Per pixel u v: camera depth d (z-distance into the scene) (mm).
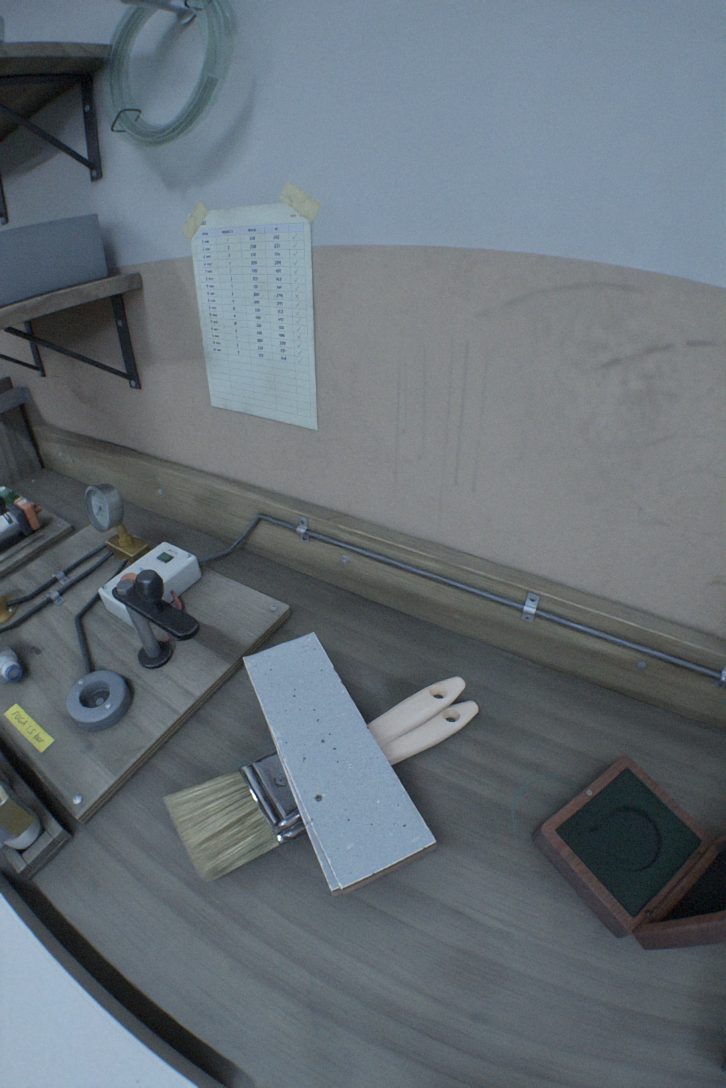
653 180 204
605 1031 180
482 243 284
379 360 380
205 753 364
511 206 260
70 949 228
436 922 256
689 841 256
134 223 426
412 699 367
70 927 241
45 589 510
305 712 334
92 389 640
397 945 245
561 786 327
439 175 270
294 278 374
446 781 340
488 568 410
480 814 316
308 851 299
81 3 271
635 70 167
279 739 317
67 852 286
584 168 222
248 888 277
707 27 123
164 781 342
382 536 453
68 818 309
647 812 280
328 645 458
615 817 285
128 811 319
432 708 361
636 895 234
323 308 379
